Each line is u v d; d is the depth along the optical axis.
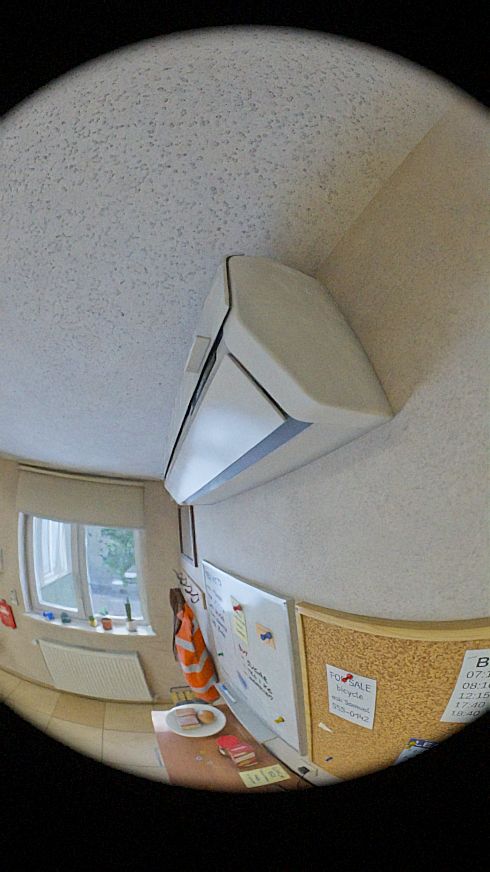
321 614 0.227
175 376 0.622
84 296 0.338
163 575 1.430
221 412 0.258
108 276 0.319
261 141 0.155
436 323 0.174
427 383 0.187
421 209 0.155
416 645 0.094
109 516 1.475
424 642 0.088
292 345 0.194
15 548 0.880
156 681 0.768
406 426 0.208
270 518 0.438
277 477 0.428
